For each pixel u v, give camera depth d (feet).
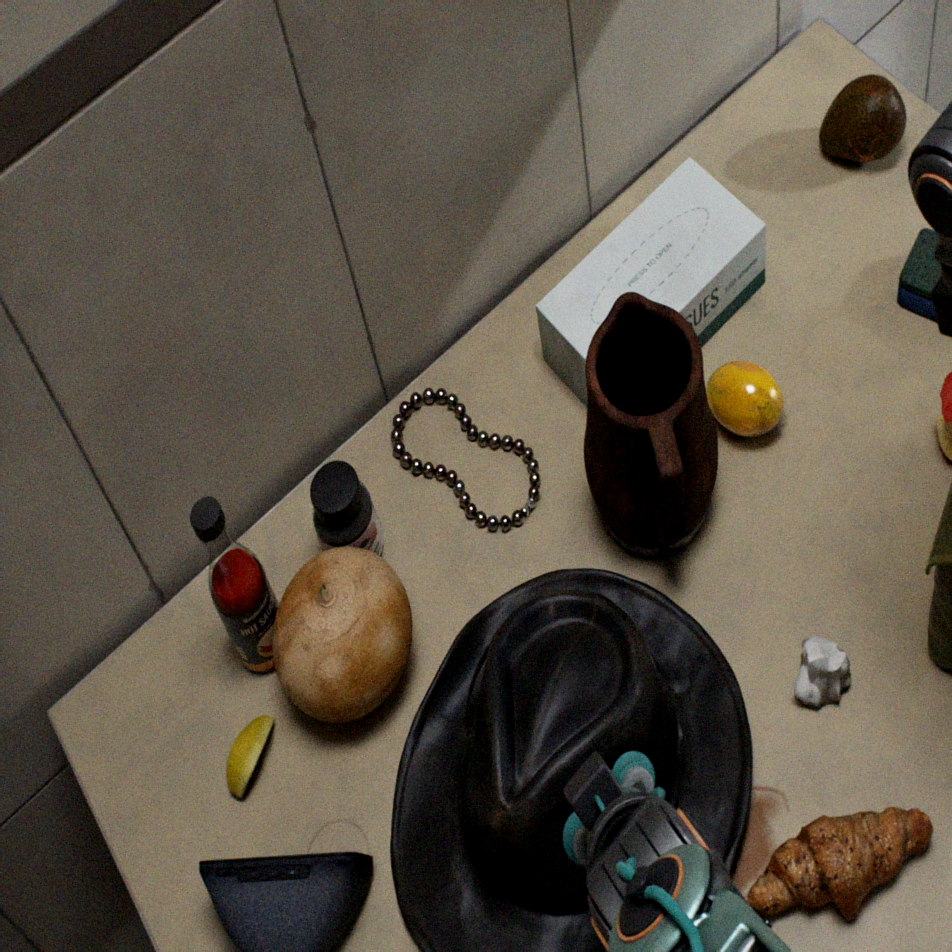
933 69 6.129
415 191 4.401
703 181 4.656
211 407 4.302
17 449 3.893
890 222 4.729
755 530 4.264
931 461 4.261
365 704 4.028
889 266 4.642
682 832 2.468
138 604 4.543
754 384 4.275
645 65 4.823
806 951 3.643
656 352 4.118
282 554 4.557
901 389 4.404
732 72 5.173
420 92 4.198
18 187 3.473
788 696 3.988
